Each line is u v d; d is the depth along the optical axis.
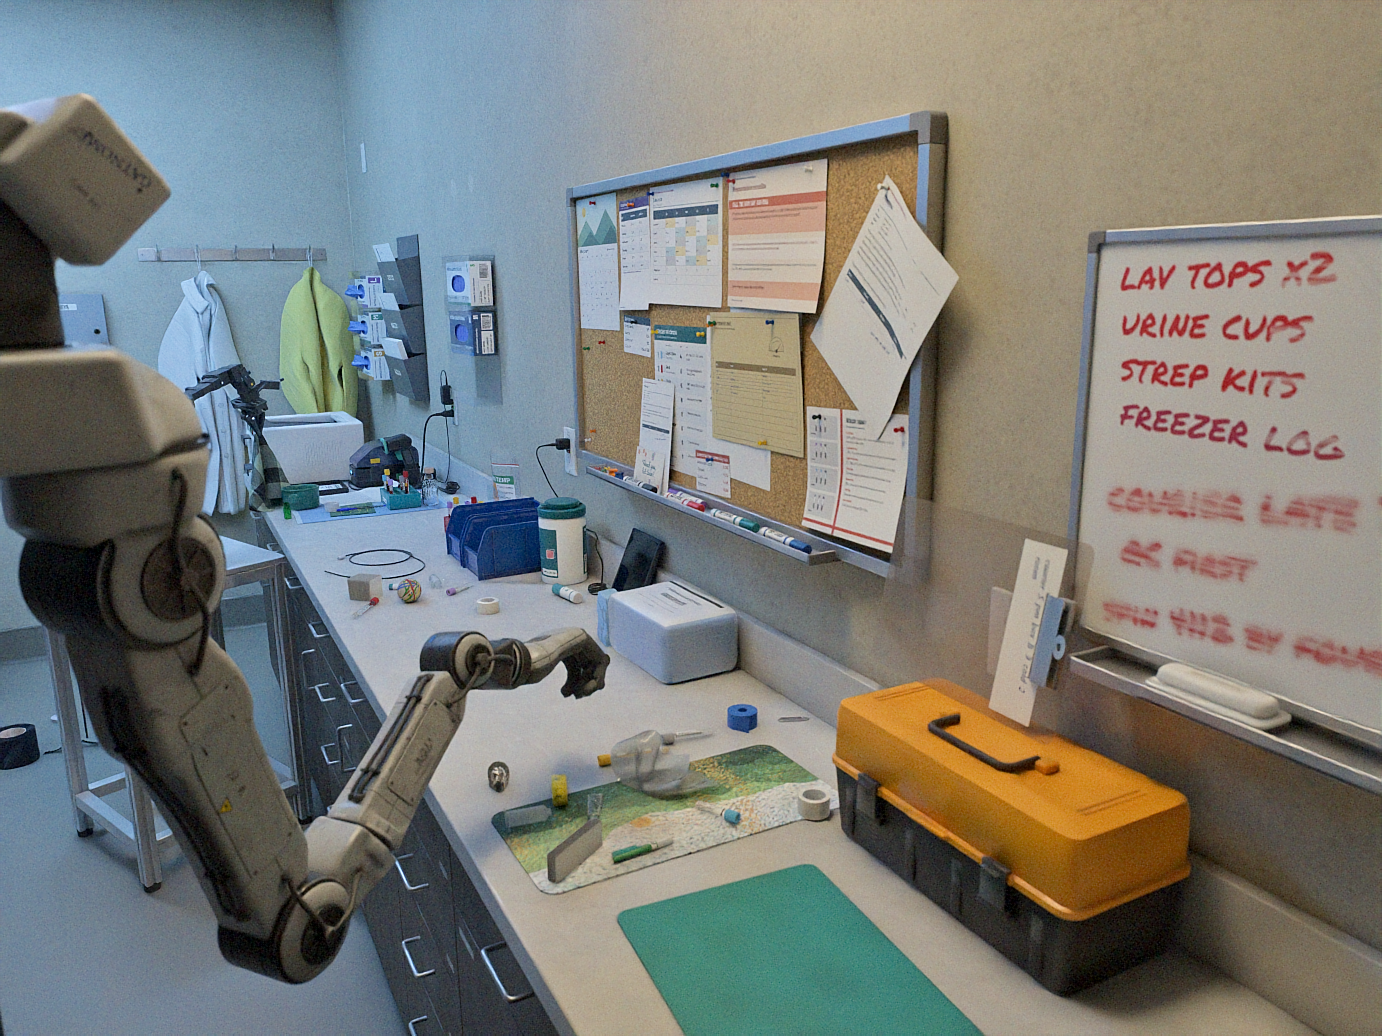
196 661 0.841
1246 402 0.954
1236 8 0.935
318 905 0.993
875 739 1.215
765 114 1.624
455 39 2.988
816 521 1.582
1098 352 1.095
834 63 1.456
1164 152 1.015
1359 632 0.887
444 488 3.515
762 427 1.711
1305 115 0.892
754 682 1.802
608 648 1.977
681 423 1.974
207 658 0.858
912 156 1.317
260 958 0.970
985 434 1.278
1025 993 1.016
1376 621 0.874
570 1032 0.988
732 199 1.711
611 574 2.355
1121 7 1.039
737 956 1.071
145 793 2.657
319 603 2.293
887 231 1.375
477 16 2.792
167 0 4.165
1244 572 0.976
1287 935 0.974
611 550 2.338
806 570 1.672
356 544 2.784
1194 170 0.989
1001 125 1.197
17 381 0.673
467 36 2.887
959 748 1.140
